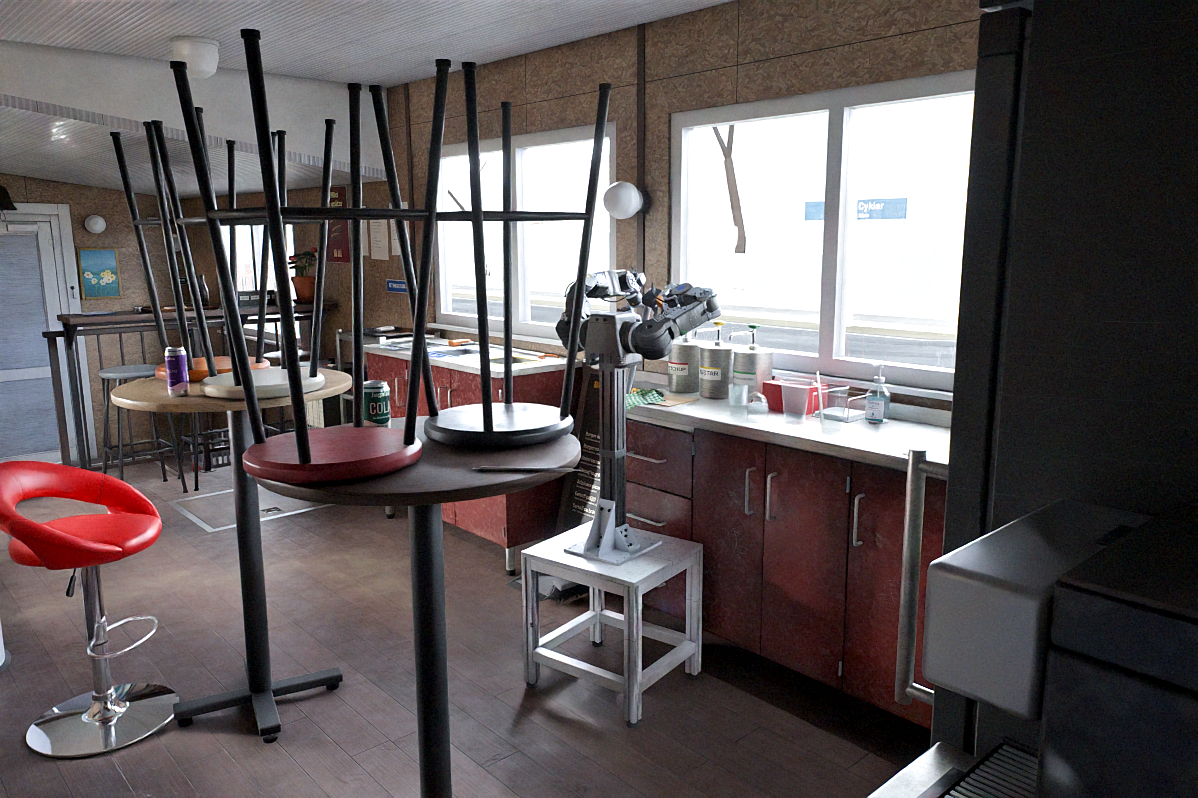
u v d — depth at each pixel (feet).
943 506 7.515
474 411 6.557
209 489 17.187
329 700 9.381
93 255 24.199
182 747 8.557
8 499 8.248
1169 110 2.747
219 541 14.267
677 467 9.818
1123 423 2.948
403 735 8.717
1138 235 2.849
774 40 9.950
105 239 24.396
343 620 11.314
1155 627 2.020
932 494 7.576
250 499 8.812
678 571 9.185
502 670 9.993
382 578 12.684
